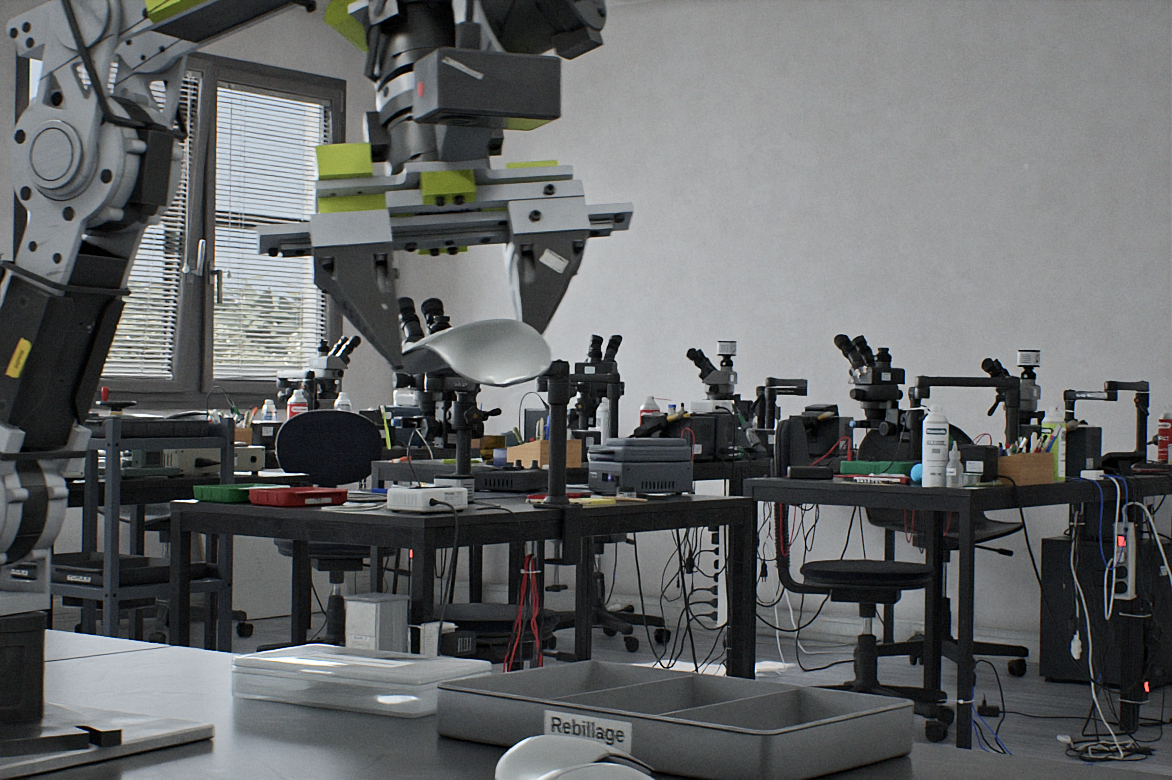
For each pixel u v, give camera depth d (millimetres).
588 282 8632
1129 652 5857
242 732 1336
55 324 1211
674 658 7309
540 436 5886
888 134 7773
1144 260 7158
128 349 7986
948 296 7616
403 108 1091
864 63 7838
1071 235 7323
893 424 5838
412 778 1188
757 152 8128
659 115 8417
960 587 5012
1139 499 5896
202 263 8114
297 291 8756
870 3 7824
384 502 4032
